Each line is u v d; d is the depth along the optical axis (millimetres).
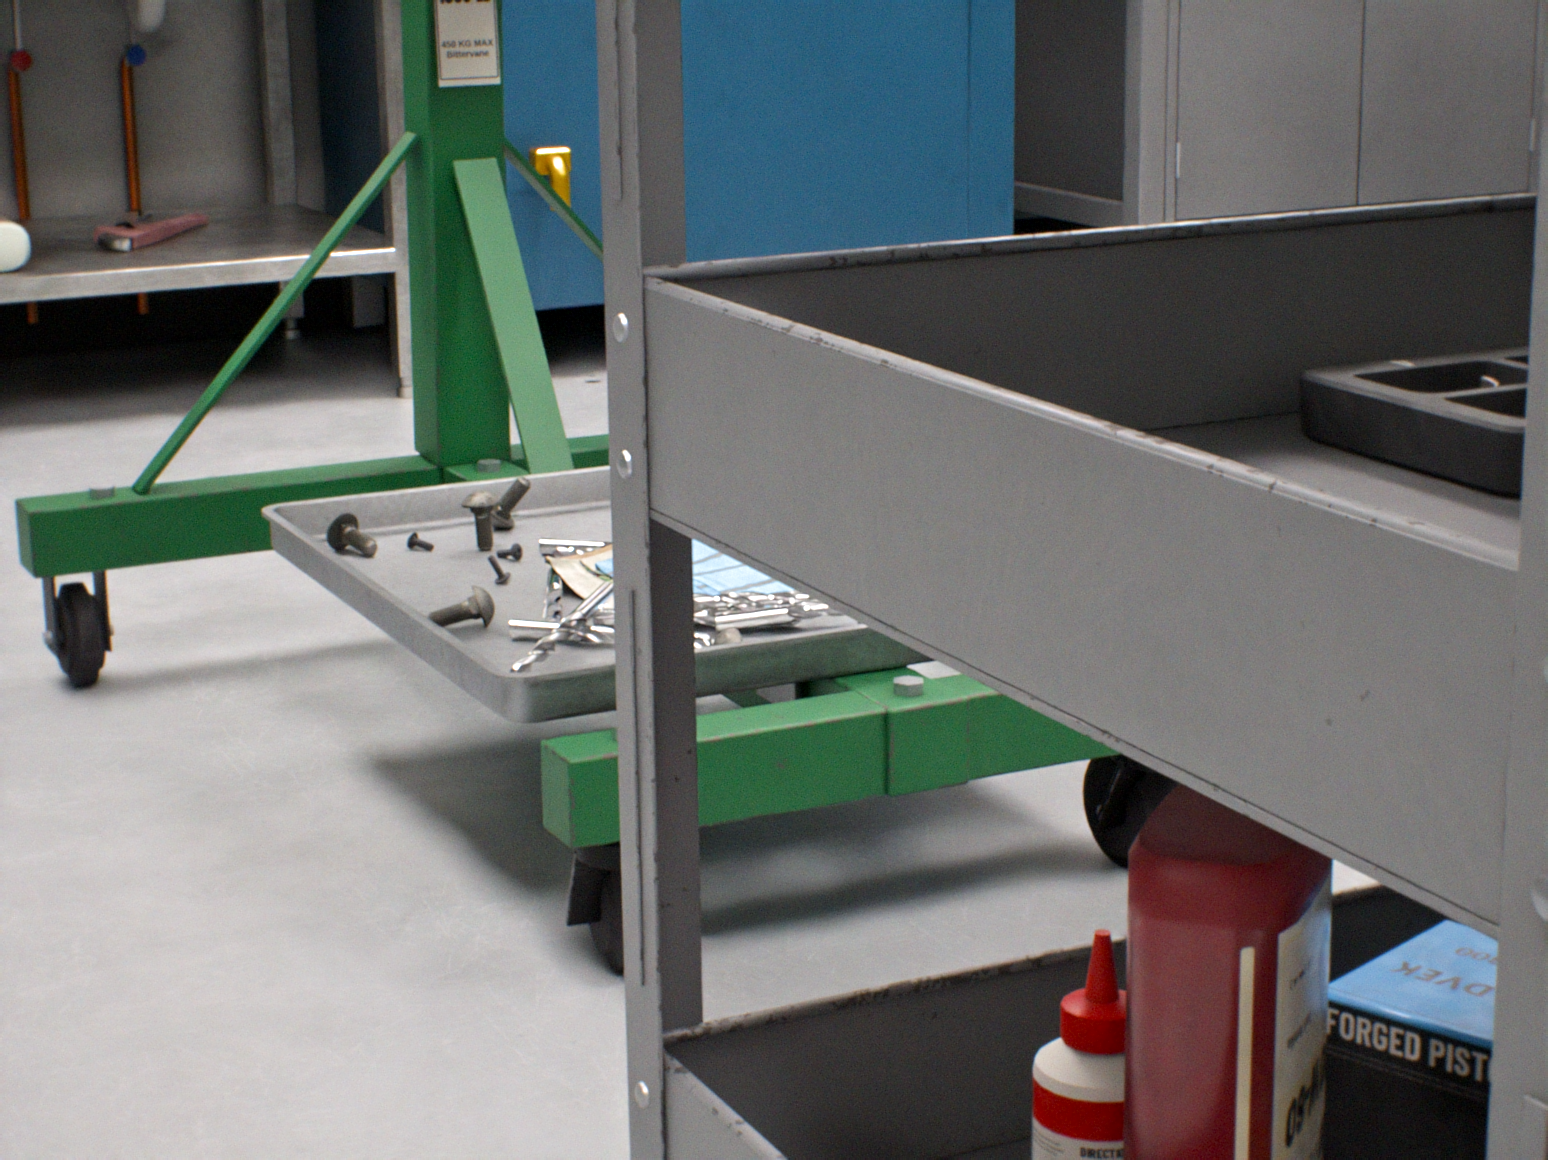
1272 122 4284
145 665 2547
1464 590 644
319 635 2636
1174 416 1196
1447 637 651
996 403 823
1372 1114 1160
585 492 2379
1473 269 1249
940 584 867
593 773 1750
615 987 1817
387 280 3738
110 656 2577
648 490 1064
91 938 1910
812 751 1817
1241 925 900
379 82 3668
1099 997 1075
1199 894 901
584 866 1799
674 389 1031
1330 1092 1172
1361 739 685
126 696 2455
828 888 1983
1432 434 1091
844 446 914
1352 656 684
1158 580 757
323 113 4192
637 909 1116
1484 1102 1122
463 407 2558
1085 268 1160
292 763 2269
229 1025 1766
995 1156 1229
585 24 3768
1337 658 690
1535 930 632
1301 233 1204
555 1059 1710
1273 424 1201
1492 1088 653
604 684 1822
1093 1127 1068
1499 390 1120
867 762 1837
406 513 2312
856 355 899
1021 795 2170
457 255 2516
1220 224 1181
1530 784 628
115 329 4160
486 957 1868
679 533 1108
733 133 3898
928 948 1873
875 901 1958
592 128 3805
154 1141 1609
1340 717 692
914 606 884
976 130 4065
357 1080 1685
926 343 1135
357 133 4059
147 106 4114
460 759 2273
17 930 1926
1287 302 1209
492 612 2016
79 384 3890
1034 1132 1091
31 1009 1795
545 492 2363
